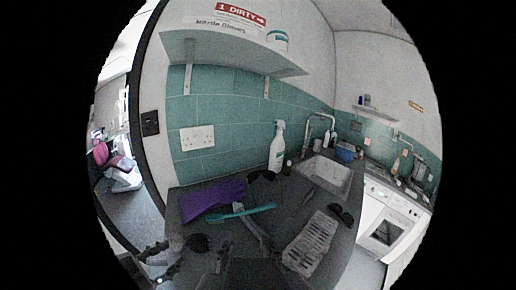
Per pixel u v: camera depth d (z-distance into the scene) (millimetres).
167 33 58
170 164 307
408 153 335
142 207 642
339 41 779
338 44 818
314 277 113
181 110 285
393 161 557
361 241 508
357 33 467
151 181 242
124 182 560
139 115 167
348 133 1111
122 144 661
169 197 275
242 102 436
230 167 501
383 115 589
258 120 522
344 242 181
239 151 507
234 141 473
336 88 1119
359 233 560
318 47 659
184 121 305
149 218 597
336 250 167
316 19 510
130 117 130
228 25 151
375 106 668
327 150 1014
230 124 435
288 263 148
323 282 91
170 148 291
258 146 575
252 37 174
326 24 637
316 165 877
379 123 703
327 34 705
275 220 295
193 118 326
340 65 947
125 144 760
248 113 474
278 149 502
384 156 681
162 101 225
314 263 134
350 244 166
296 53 531
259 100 487
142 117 175
